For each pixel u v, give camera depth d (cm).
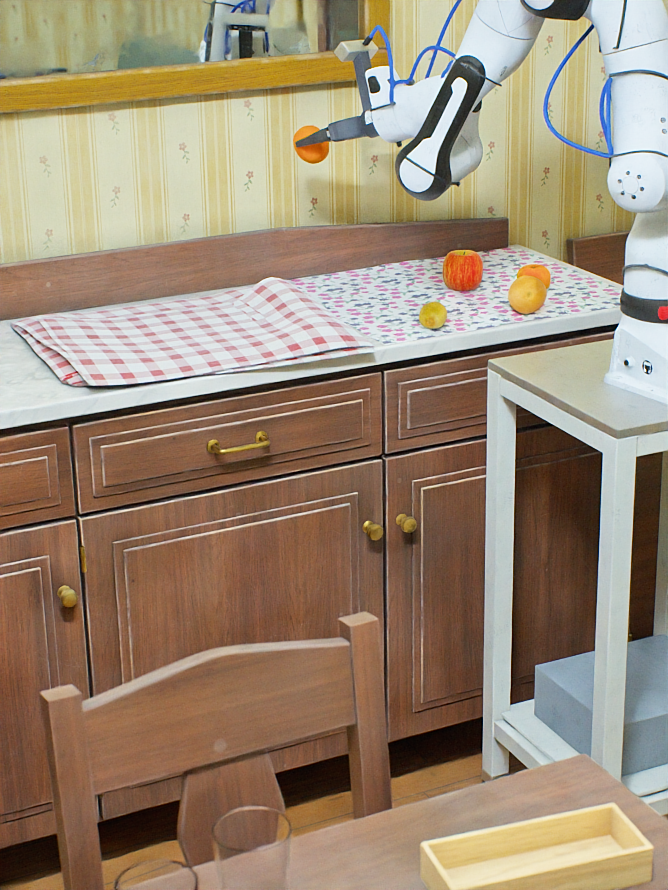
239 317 299.8
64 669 279.6
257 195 324.7
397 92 290.8
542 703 302.4
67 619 277.0
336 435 288.0
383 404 292.1
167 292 317.1
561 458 311.5
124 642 282.6
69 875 173.4
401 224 334.9
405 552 303.0
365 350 283.0
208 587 286.1
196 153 316.5
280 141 323.3
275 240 323.7
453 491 302.5
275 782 183.2
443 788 324.7
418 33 329.2
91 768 172.5
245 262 322.3
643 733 285.2
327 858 172.4
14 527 270.0
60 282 307.2
